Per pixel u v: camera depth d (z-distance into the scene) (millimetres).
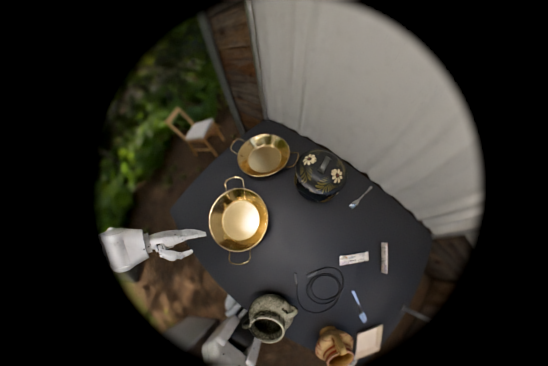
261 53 396
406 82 195
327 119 523
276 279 426
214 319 788
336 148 632
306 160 441
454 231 309
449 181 257
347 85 338
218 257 454
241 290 399
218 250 467
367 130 426
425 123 236
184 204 549
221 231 487
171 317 691
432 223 426
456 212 273
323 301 380
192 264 1064
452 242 393
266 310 276
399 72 189
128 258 120
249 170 599
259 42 346
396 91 238
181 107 1798
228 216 530
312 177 414
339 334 241
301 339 299
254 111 869
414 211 504
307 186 426
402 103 253
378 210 535
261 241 490
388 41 140
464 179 194
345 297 381
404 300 326
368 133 433
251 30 276
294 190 582
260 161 647
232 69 587
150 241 183
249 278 424
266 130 746
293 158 655
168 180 1473
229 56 498
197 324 638
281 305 304
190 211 535
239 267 442
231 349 200
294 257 464
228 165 642
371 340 254
